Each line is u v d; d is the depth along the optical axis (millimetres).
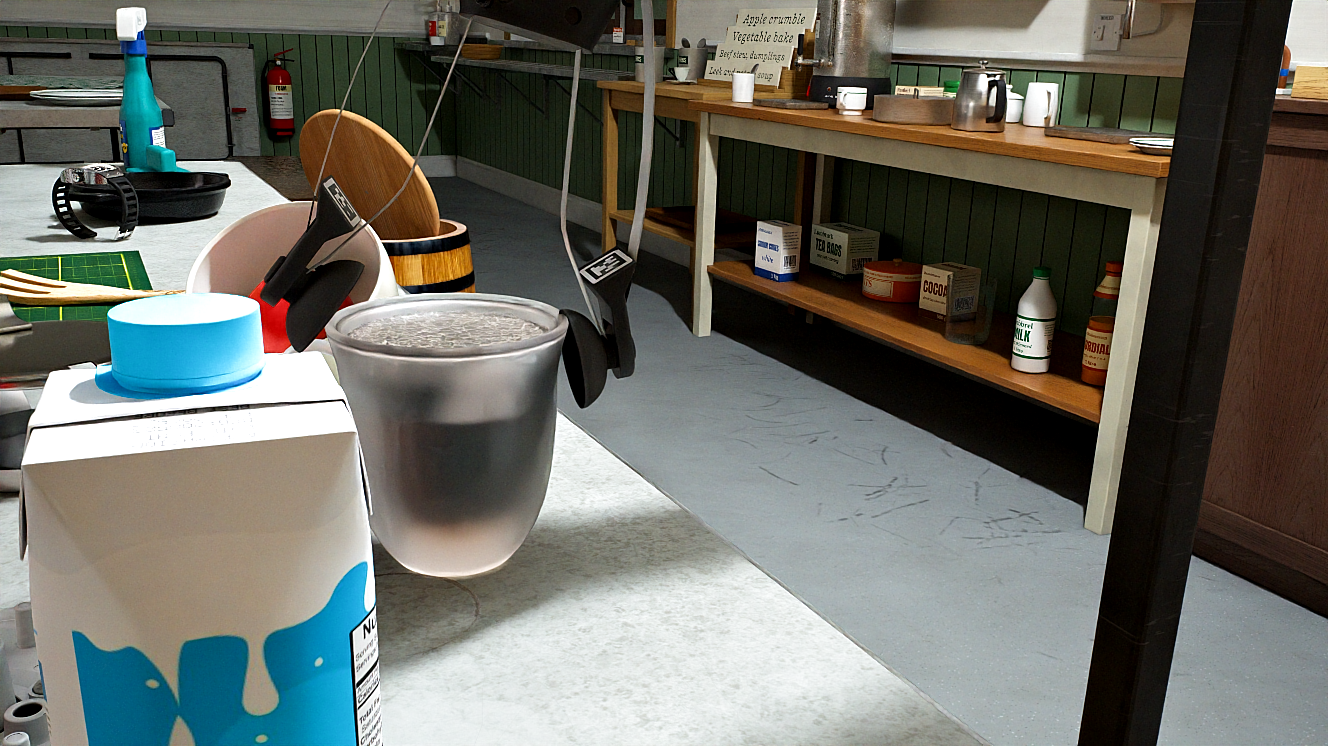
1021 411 3067
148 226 1184
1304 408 1963
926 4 3373
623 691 372
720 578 452
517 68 5380
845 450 2730
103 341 548
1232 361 2078
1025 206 3100
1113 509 2291
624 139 5293
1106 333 2437
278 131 6879
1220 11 616
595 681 377
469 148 7360
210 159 6671
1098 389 2456
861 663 394
